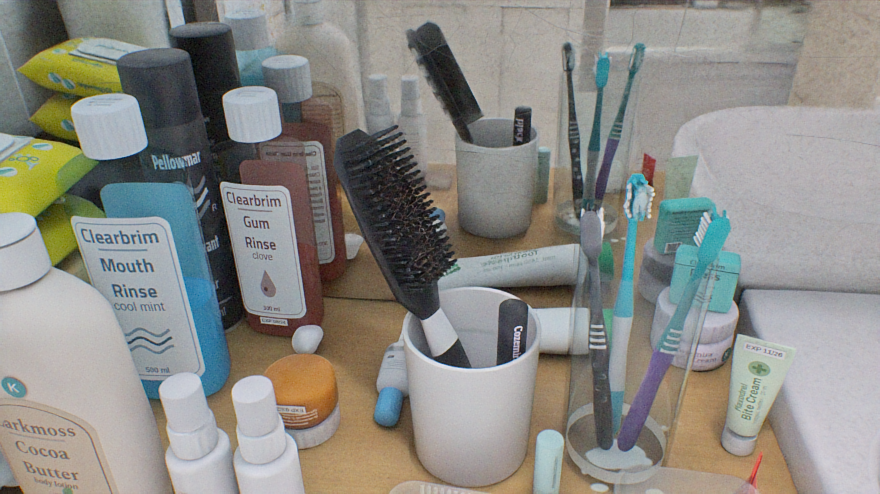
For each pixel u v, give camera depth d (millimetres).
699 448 484
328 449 490
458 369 402
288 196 524
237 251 558
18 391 345
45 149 495
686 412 514
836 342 520
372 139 407
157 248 459
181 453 368
